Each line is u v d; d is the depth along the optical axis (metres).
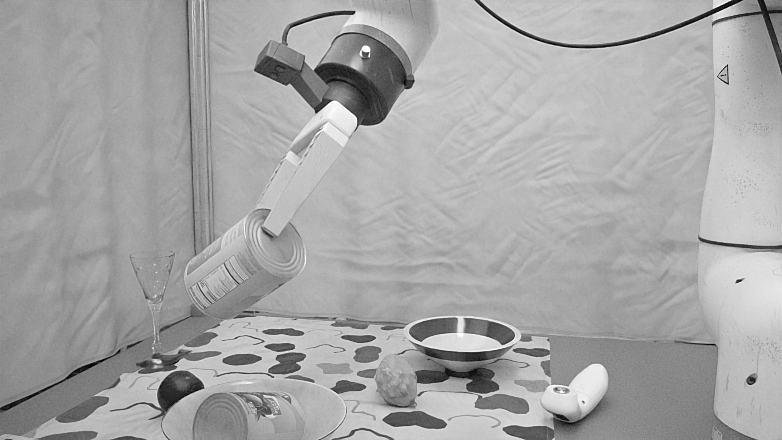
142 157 1.182
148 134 1.203
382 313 1.343
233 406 0.643
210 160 1.368
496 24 1.214
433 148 1.276
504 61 1.222
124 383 0.980
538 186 1.244
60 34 0.975
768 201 0.724
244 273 0.587
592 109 1.192
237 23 1.334
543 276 1.264
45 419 0.854
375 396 0.949
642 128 1.178
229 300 0.612
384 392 0.891
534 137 1.232
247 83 1.348
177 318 1.328
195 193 1.358
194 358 1.102
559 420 0.871
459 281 1.294
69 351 1.022
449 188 1.277
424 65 1.257
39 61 0.929
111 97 1.100
